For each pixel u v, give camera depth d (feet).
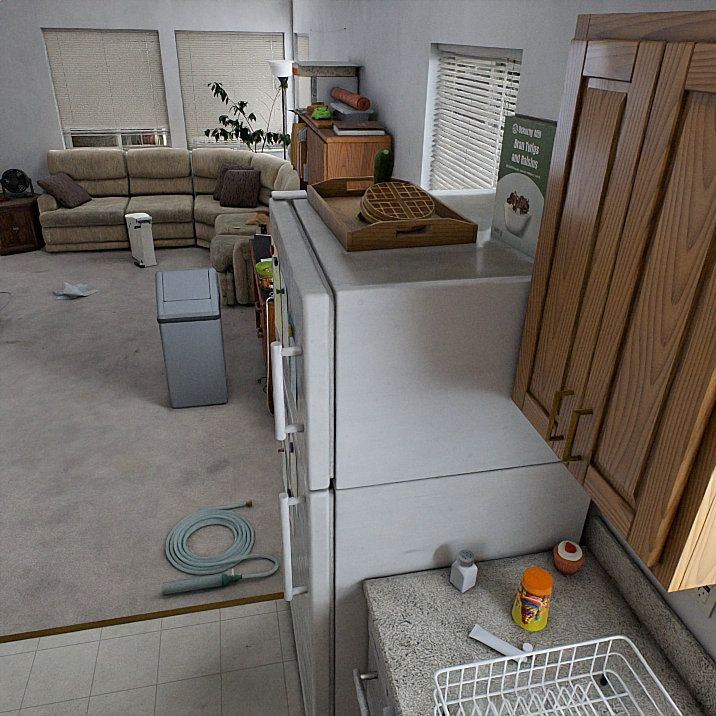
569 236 3.336
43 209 20.073
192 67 21.718
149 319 16.145
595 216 3.087
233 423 11.984
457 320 3.976
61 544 9.118
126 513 9.722
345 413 4.138
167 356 11.766
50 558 8.875
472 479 4.679
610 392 3.117
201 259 20.374
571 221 3.305
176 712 6.920
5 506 9.810
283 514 4.595
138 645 7.658
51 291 17.702
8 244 20.340
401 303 3.830
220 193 21.426
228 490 10.250
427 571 5.005
